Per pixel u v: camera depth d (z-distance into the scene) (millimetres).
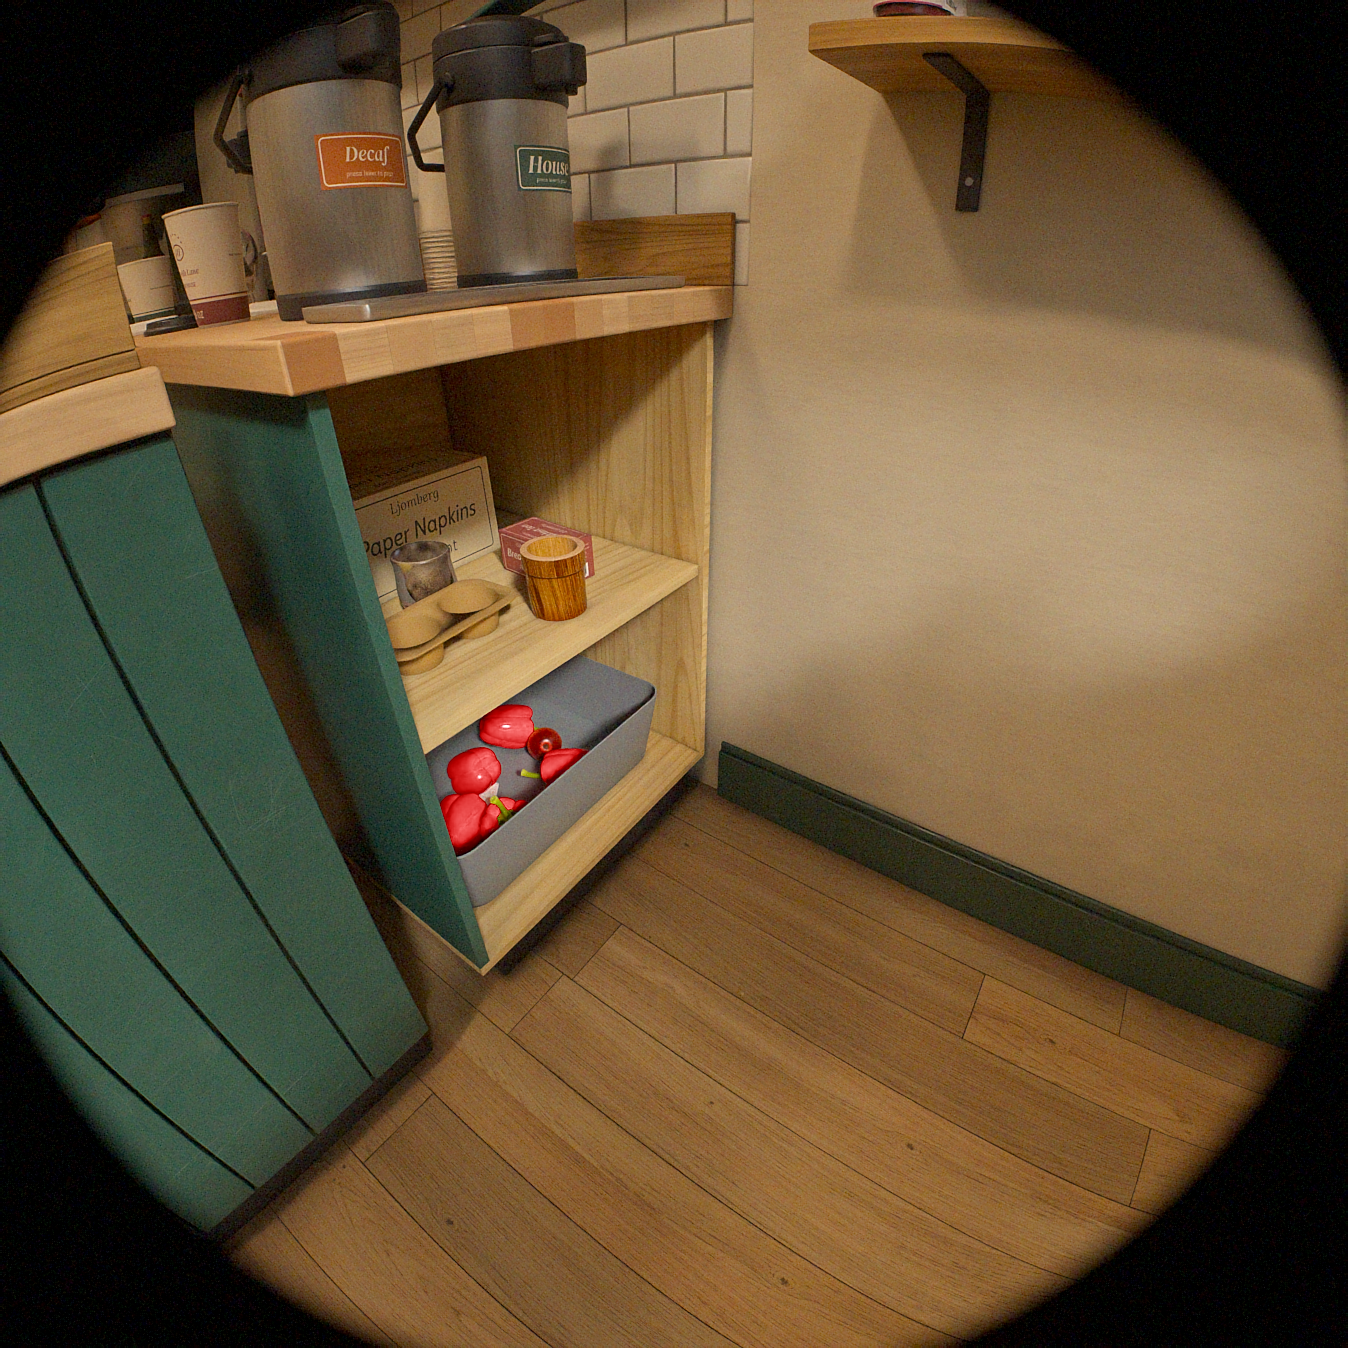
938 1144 768
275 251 567
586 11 738
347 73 484
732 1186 741
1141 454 642
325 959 630
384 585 936
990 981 961
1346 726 612
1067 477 699
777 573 999
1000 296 654
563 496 1150
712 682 1196
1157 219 530
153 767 438
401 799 733
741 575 1042
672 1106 827
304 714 816
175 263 1365
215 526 709
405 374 1134
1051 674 815
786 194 730
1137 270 565
